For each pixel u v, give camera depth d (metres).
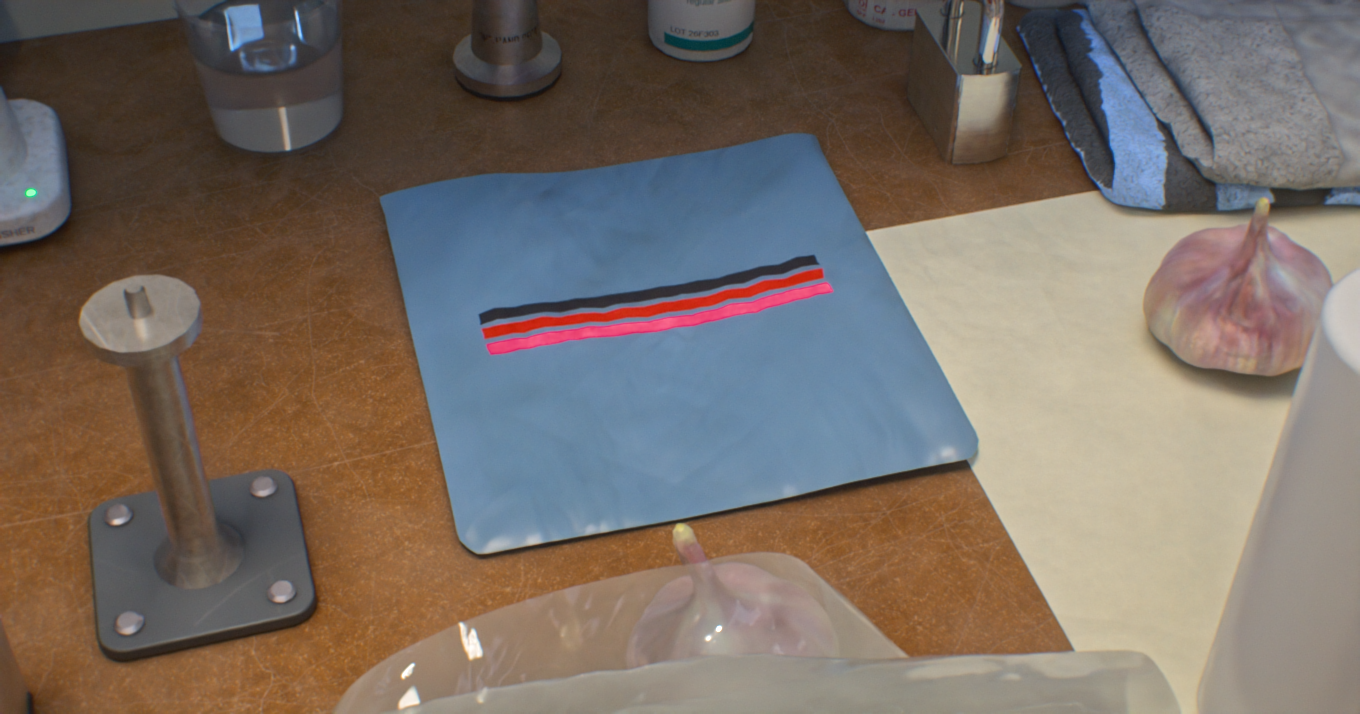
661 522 0.550
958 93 0.661
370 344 0.606
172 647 0.510
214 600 0.520
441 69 0.724
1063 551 0.543
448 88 0.714
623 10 0.757
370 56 0.730
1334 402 0.404
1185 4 0.703
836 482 0.557
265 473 0.556
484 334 0.605
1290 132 0.645
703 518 0.551
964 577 0.536
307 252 0.640
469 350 0.601
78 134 0.689
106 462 0.565
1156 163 0.654
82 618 0.521
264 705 0.499
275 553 0.533
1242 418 0.585
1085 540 0.546
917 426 0.569
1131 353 0.607
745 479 0.558
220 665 0.509
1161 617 0.525
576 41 0.740
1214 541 0.547
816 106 0.709
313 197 0.663
